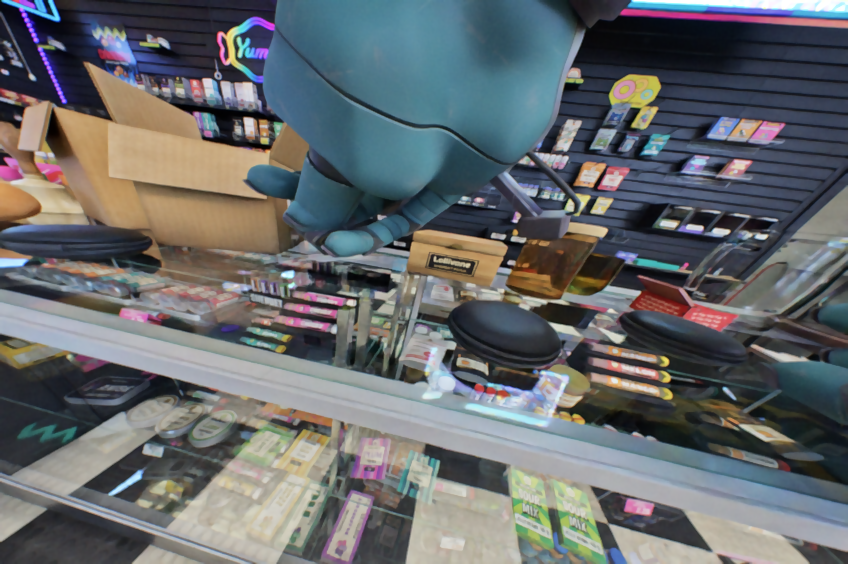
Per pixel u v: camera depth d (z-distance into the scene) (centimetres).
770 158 121.5
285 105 8.2
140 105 22.9
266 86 8.1
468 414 9.7
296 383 9.9
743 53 106.5
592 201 145.1
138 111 22.7
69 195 35.9
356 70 6.0
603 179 135.9
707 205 135.7
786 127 115.1
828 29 99.3
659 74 114.3
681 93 116.1
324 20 5.4
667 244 150.4
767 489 8.4
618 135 128.0
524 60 7.1
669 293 25.2
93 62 159.1
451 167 10.6
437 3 5.7
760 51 105.4
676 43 108.7
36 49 159.8
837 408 9.9
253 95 137.2
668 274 157.5
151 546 48.6
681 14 105.6
